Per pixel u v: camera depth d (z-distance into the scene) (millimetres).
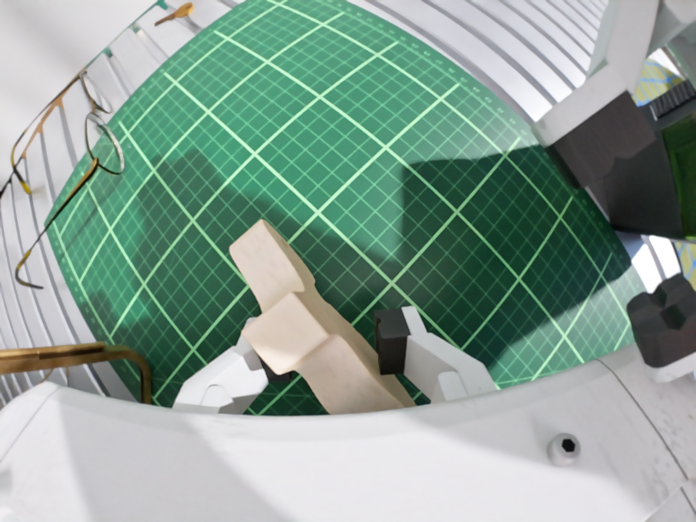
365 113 133
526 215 127
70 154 144
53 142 143
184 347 126
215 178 132
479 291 125
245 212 130
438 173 130
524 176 129
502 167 129
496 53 144
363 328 125
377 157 131
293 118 133
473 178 129
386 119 132
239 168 132
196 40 141
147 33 147
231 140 133
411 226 128
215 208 131
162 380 125
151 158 134
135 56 145
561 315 123
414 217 128
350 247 128
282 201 130
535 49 139
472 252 127
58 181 139
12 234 138
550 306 124
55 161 141
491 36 139
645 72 135
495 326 124
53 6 74
